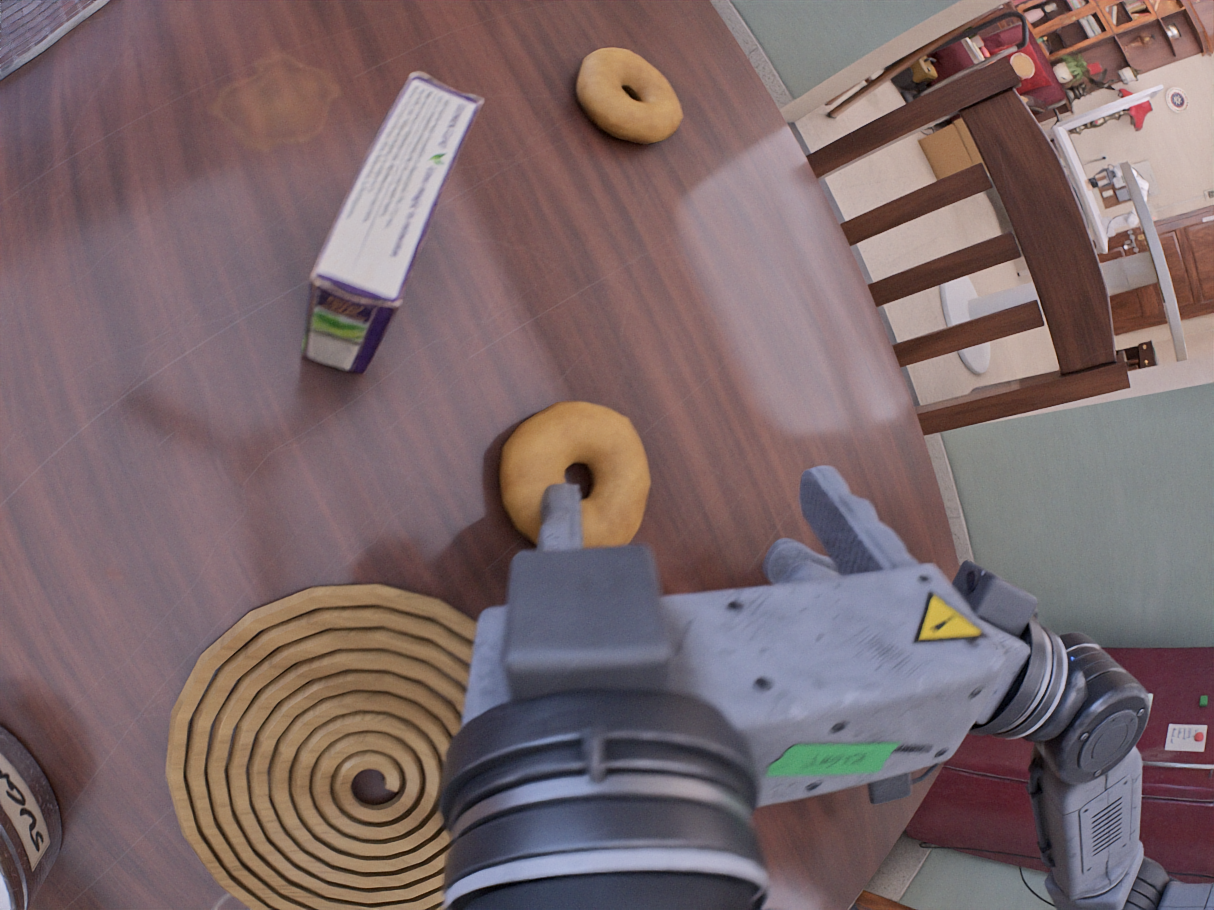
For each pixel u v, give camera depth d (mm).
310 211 198
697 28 351
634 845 74
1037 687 198
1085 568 1427
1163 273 1251
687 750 94
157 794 140
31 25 115
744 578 299
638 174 294
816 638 124
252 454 180
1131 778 207
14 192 125
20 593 124
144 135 158
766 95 382
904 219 577
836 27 1280
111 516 149
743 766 98
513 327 243
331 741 176
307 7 197
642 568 118
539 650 98
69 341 143
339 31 207
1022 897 1140
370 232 142
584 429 231
